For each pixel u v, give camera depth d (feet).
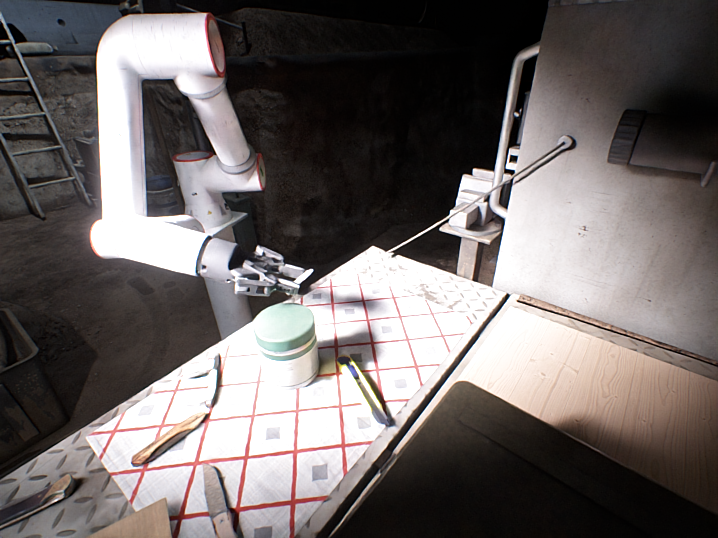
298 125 8.455
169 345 6.629
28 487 1.740
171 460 1.832
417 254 9.322
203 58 2.421
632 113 1.925
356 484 1.724
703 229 2.097
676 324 2.380
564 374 2.259
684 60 1.866
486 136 14.302
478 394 1.543
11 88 11.144
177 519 1.603
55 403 5.025
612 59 2.035
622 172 2.221
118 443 1.920
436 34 13.520
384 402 2.108
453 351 2.454
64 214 12.090
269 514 1.613
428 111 12.468
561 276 2.715
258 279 2.187
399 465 1.289
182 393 2.191
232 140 3.204
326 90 9.070
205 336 6.820
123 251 2.057
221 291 4.284
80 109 12.622
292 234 9.060
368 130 10.251
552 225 2.604
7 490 1.730
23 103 11.394
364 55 9.768
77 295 8.060
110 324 7.179
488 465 1.283
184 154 3.746
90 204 12.423
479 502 1.180
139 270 8.919
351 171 9.956
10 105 11.192
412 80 11.545
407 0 12.683
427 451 1.332
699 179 2.019
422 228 10.645
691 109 1.924
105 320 7.284
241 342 2.561
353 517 1.150
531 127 2.427
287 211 8.992
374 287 3.112
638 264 2.372
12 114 11.259
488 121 14.510
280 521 1.589
